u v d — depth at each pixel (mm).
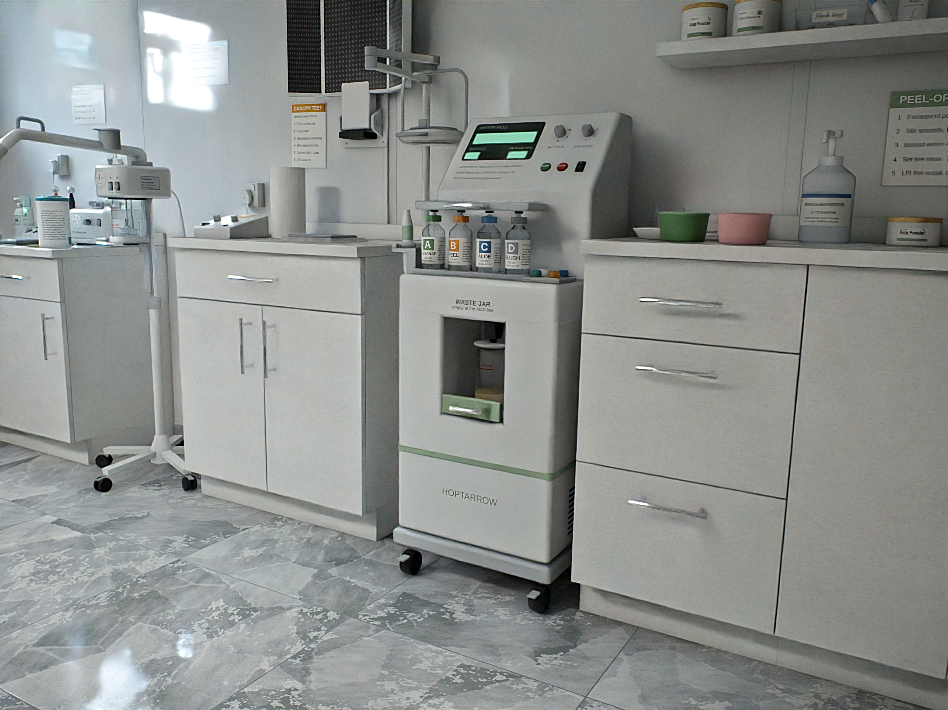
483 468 1956
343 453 2276
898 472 1502
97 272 2933
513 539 1941
